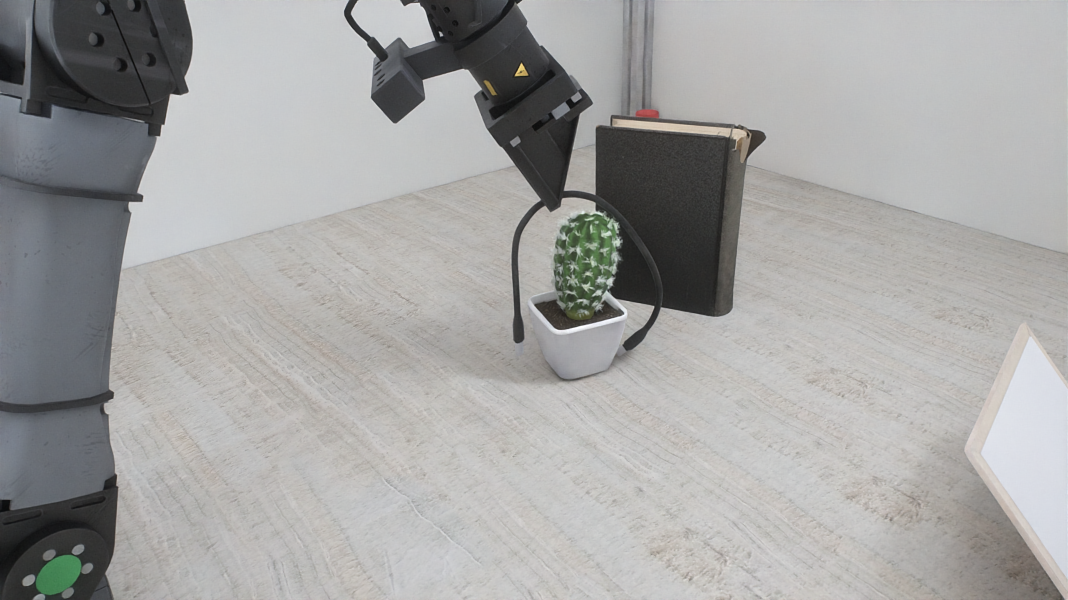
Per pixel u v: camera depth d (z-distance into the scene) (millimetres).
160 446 633
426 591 487
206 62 930
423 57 548
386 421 651
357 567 507
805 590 476
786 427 623
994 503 537
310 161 1059
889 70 997
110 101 325
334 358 747
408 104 515
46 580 361
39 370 345
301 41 991
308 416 662
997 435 452
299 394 693
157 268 959
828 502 544
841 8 1023
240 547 527
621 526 531
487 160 1245
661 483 569
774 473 574
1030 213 912
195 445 632
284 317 828
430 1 524
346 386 702
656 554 507
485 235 1014
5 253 337
